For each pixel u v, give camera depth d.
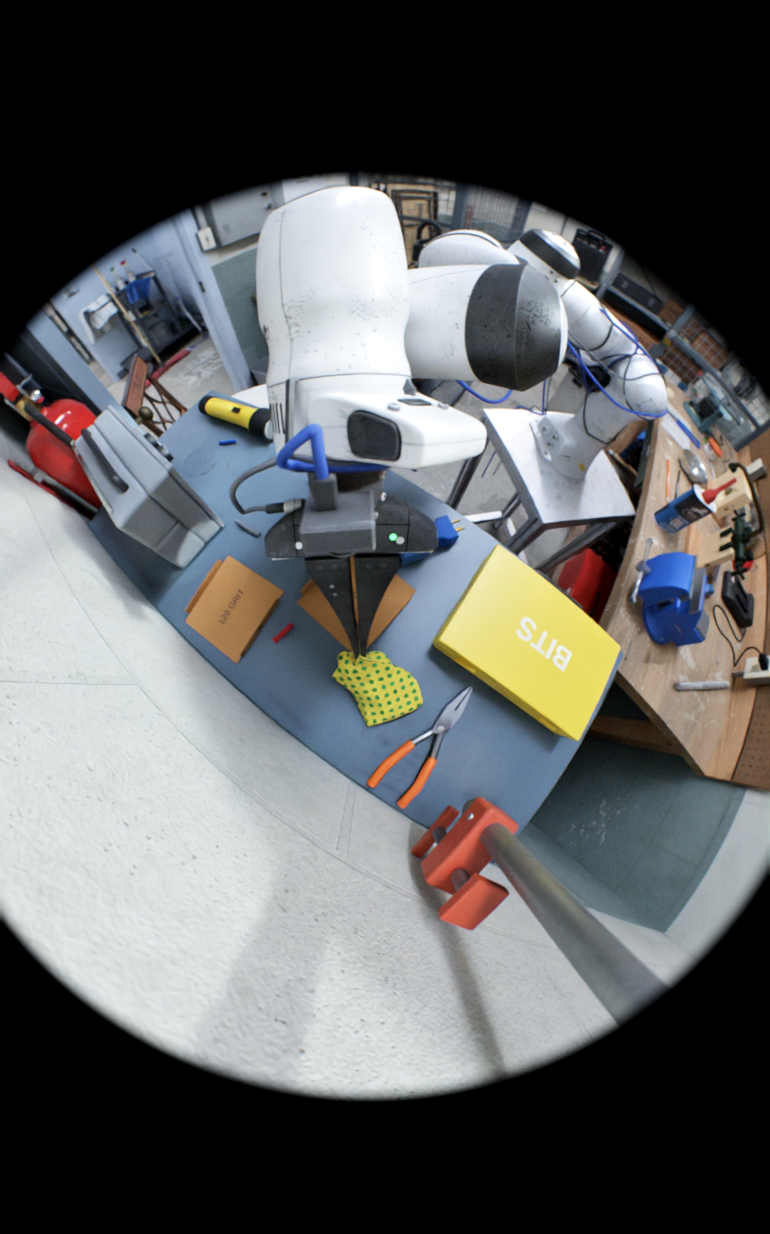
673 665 0.508
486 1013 0.071
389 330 0.106
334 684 0.361
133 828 0.088
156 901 0.065
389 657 0.365
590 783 0.939
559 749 0.347
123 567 0.385
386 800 0.341
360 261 0.070
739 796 0.324
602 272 0.823
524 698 0.308
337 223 0.052
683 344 0.487
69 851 0.054
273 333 0.103
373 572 0.235
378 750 0.350
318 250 0.063
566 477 0.641
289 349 0.107
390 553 0.230
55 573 0.192
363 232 0.058
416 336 0.135
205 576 0.380
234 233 0.479
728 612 0.527
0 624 0.092
